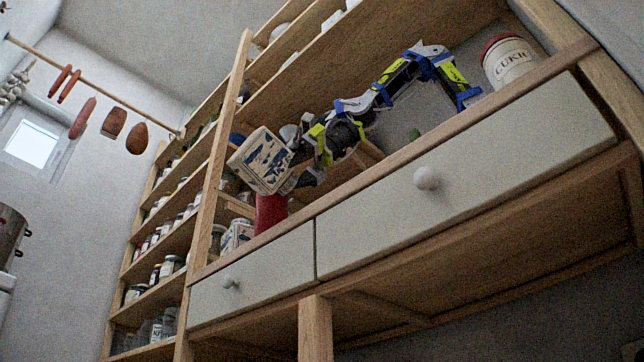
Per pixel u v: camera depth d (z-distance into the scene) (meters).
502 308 0.698
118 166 2.052
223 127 1.292
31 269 1.431
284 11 1.627
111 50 2.293
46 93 1.850
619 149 0.328
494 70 0.519
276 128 1.433
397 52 1.166
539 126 0.398
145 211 2.036
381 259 0.517
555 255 0.554
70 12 2.016
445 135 0.502
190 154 1.663
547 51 0.830
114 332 1.605
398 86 0.930
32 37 1.751
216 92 1.805
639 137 0.303
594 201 0.424
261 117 1.384
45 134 1.877
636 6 0.270
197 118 1.939
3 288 0.910
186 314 0.864
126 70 2.405
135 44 2.278
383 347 0.867
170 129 1.915
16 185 1.528
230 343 0.894
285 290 0.616
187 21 2.182
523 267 0.584
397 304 0.697
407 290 0.631
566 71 0.395
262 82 1.605
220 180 1.168
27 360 1.238
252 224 1.303
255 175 0.749
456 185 0.456
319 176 0.864
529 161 0.391
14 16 1.310
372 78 1.252
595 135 0.340
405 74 0.939
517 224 0.461
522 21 0.927
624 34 0.273
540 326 0.623
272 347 0.965
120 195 1.982
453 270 0.571
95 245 1.738
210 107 1.882
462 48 1.124
